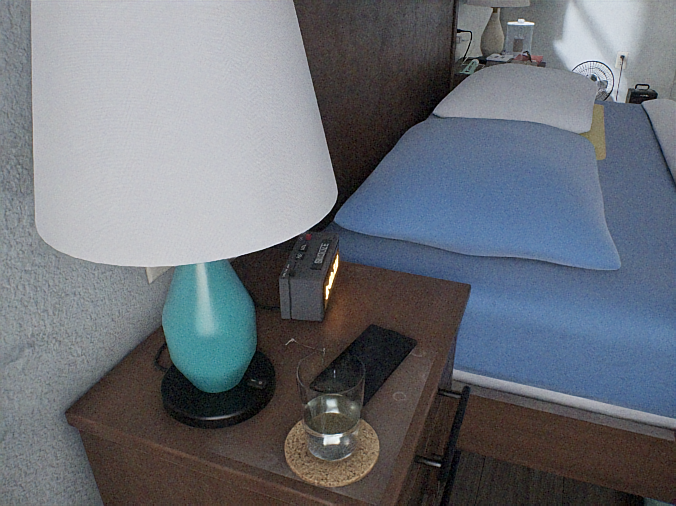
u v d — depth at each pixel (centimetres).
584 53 384.9
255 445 60.1
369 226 100.3
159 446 60.1
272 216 45.9
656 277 96.9
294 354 73.6
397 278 90.1
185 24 39.2
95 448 67.3
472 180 101.3
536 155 108.0
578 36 381.6
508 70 186.5
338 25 111.8
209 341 58.7
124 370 70.9
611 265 89.4
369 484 55.5
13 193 54.8
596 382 94.3
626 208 124.5
